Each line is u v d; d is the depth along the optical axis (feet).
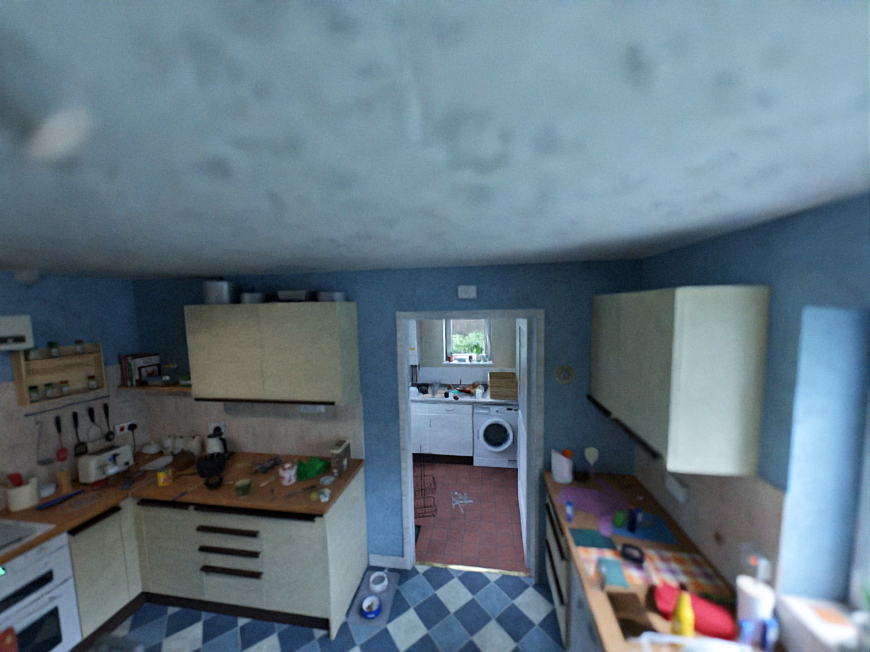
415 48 1.131
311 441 8.263
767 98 1.457
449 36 1.084
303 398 7.077
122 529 6.765
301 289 7.934
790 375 3.427
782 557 3.527
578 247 5.231
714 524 4.560
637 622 3.787
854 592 3.400
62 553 5.808
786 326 3.469
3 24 0.786
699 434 3.908
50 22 1.000
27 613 5.362
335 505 6.584
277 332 7.026
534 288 7.037
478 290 7.237
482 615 6.900
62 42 1.074
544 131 1.694
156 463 7.963
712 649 3.002
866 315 3.193
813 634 3.181
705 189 2.632
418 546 8.928
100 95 1.339
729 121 1.638
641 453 6.707
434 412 13.277
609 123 1.632
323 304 6.789
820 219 3.108
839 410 3.308
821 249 3.101
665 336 4.054
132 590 6.946
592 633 4.032
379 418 7.925
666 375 4.038
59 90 1.303
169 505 6.685
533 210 3.114
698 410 3.884
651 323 4.396
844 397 3.289
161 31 1.040
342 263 6.483
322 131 1.647
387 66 1.213
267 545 6.482
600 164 2.113
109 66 1.183
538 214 3.257
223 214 3.023
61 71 1.202
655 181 2.433
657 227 3.943
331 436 8.157
